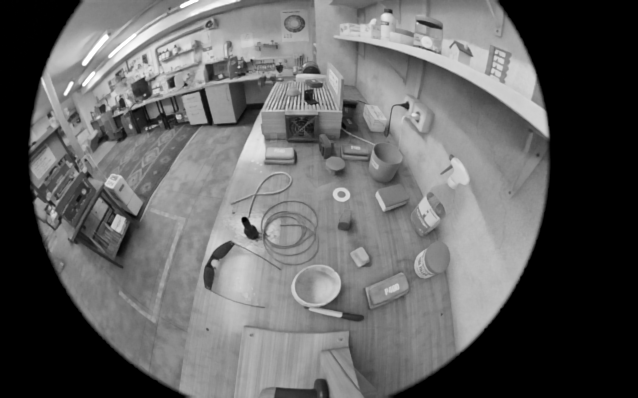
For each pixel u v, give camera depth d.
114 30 0.854
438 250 0.241
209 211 1.480
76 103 1.952
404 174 0.533
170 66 2.503
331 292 0.261
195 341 0.157
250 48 2.385
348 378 0.050
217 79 2.267
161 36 1.988
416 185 0.486
